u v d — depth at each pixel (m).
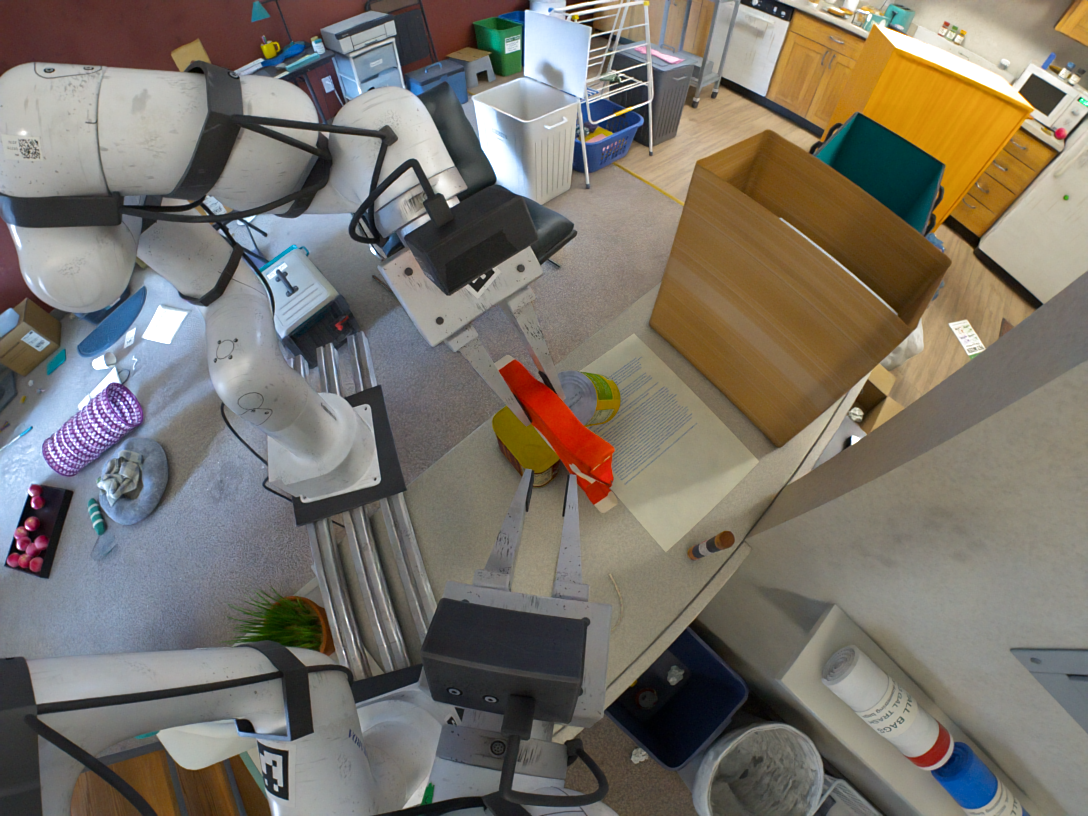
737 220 0.460
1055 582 0.199
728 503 0.607
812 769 0.804
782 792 0.858
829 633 0.461
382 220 0.293
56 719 0.108
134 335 1.925
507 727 0.145
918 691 0.411
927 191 0.592
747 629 0.818
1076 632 0.196
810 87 2.469
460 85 2.688
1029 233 1.777
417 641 0.525
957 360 1.807
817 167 0.486
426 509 0.609
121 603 1.288
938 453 0.248
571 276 1.999
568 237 1.728
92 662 0.140
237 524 1.474
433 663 0.156
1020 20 1.463
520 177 2.051
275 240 2.195
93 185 0.164
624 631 0.532
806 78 2.443
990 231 2.034
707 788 0.783
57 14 1.123
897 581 0.356
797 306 0.462
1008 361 0.213
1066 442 0.162
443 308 0.325
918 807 0.340
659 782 1.089
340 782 0.215
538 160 1.952
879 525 0.340
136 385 1.772
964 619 0.296
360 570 0.538
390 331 1.871
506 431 0.576
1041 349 0.181
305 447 0.486
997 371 0.221
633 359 0.717
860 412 1.627
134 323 1.967
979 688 0.317
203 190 0.211
